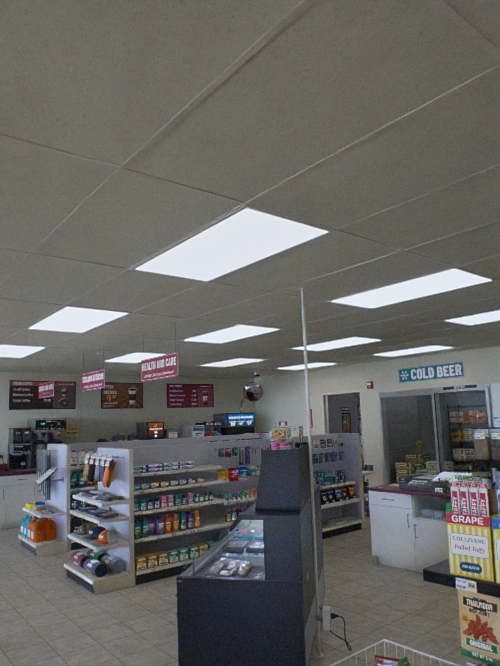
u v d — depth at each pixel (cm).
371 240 290.0
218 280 364.5
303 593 321.7
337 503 733.6
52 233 261.2
